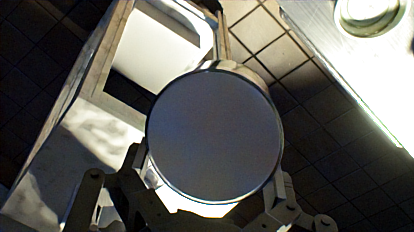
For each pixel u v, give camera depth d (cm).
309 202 203.0
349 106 172.9
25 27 167.1
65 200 87.0
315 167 191.5
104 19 146.7
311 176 194.4
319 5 57.9
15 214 90.7
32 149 103.6
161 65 141.2
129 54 140.1
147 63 141.3
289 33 158.4
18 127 194.7
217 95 25.1
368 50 60.8
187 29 142.7
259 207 207.8
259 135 24.8
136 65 142.1
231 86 24.9
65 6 160.8
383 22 57.1
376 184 193.6
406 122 66.6
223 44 130.9
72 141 78.4
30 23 166.0
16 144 200.4
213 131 25.3
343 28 57.1
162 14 139.9
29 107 187.9
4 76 180.6
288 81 169.2
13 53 173.9
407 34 59.0
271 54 163.5
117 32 97.7
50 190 85.8
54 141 78.8
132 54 140.0
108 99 77.4
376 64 61.8
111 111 75.0
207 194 25.8
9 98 186.6
